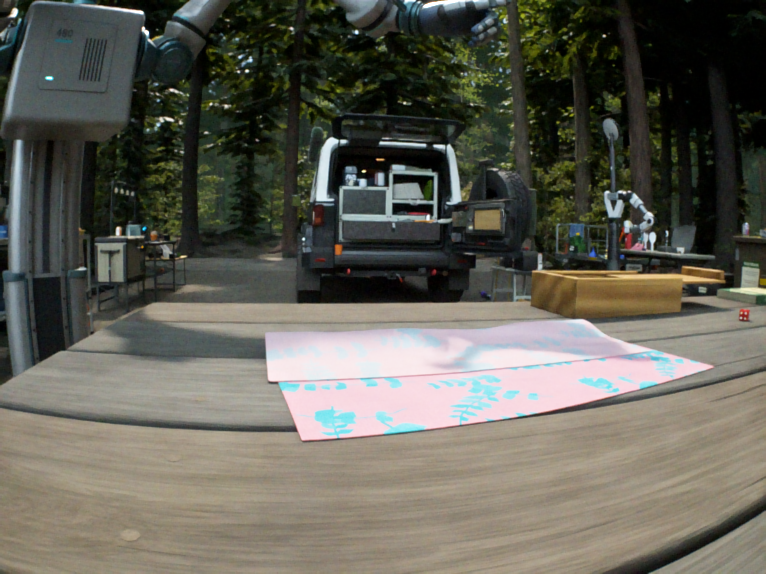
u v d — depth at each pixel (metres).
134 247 4.943
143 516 0.146
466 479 0.194
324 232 4.902
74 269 0.874
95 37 0.674
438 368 0.365
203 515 0.155
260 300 5.961
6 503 0.125
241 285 7.530
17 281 0.768
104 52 0.695
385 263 4.901
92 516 0.138
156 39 0.818
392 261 4.908
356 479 0.195
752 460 0.167
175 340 0.435
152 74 0.811
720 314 0.601
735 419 0.222
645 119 8.439
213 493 0.173
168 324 0.508
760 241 2.918
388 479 0.195
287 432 0.244
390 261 4.905
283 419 0.261
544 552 0.135
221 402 0.280
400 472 0.202
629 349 0.409
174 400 0.276
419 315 0.616
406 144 5.032
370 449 0.226
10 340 0.773
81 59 0.663
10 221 0.761
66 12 0.616
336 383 0.328
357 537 0.150
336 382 0.330
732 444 0.190
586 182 11.740
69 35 0.633
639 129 8.469
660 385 0.305
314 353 0.393
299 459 0.212
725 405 0.247
